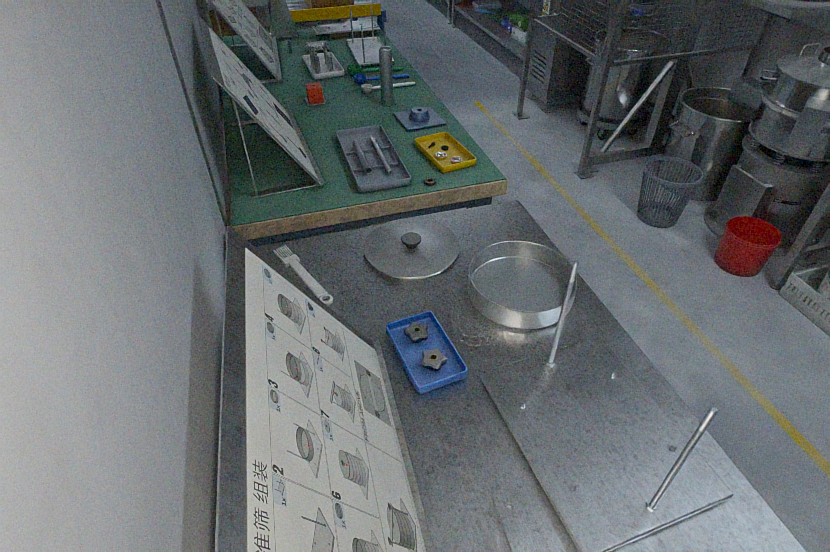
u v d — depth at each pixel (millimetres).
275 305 661
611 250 2406
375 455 665
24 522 218
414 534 637
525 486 712
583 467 714
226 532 392
